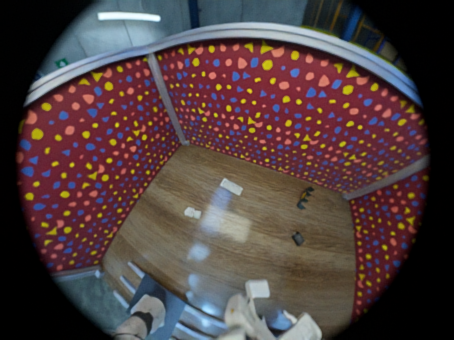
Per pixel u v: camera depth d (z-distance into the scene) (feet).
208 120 2.099
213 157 2.827
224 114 1.827
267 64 0.948
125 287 0.974
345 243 1.328
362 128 0.872
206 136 2.564
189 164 2.692
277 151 2.011
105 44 2.397
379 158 0.935
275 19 4.643
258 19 5.044
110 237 1.403
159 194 2.178
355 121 0.880
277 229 1.729
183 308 0.891
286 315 0.463
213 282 1.225
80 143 0.813
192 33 0.804
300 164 1.992
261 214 1.927
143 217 1.840
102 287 1.832
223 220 1.881
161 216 1.886
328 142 1.324
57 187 0.594
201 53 1.073
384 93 0.466
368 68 0.406
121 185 1.582
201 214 1.949
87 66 0.536
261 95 1.295
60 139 0.576
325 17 5.720
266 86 1.168
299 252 1.422
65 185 0.690
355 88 0.647
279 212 1.926
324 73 0.737
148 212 1.914
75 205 0.819
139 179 1.986
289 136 1.618
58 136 0.548
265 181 2.373
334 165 1.567
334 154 1.410
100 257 1.143
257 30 0.650
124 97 1.187
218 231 1.757
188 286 1.164
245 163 2.697
